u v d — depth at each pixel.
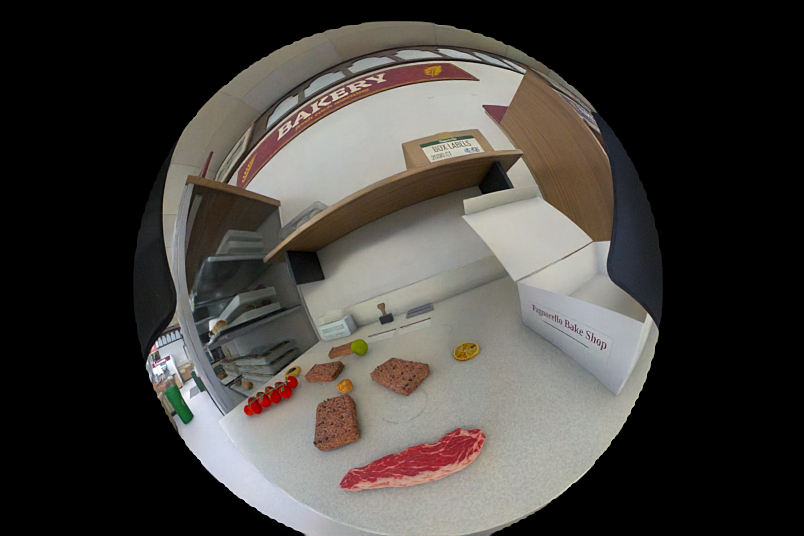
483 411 0.111
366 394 0.211
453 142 0.339
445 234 0.589
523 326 0.211
